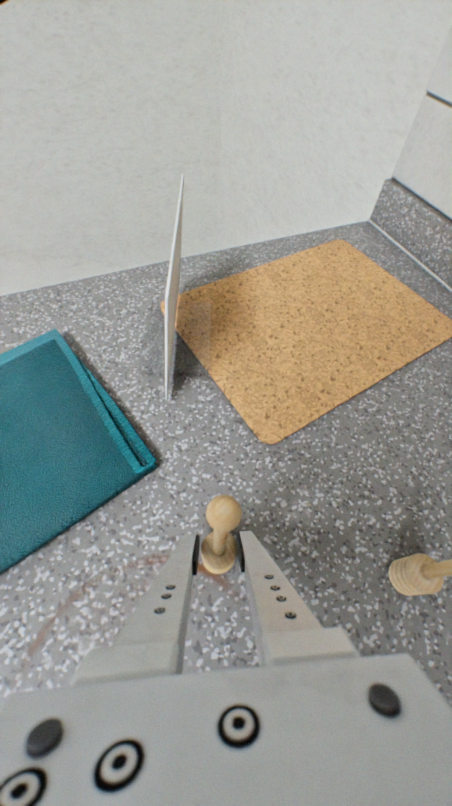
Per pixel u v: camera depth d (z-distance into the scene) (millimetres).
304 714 64
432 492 236
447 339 321
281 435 248
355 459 245
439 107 324
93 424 232
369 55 379
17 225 714
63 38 538
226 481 229
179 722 63
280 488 229
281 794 51
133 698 68
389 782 53
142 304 316
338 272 364
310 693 69
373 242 409
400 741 59
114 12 540
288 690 69
